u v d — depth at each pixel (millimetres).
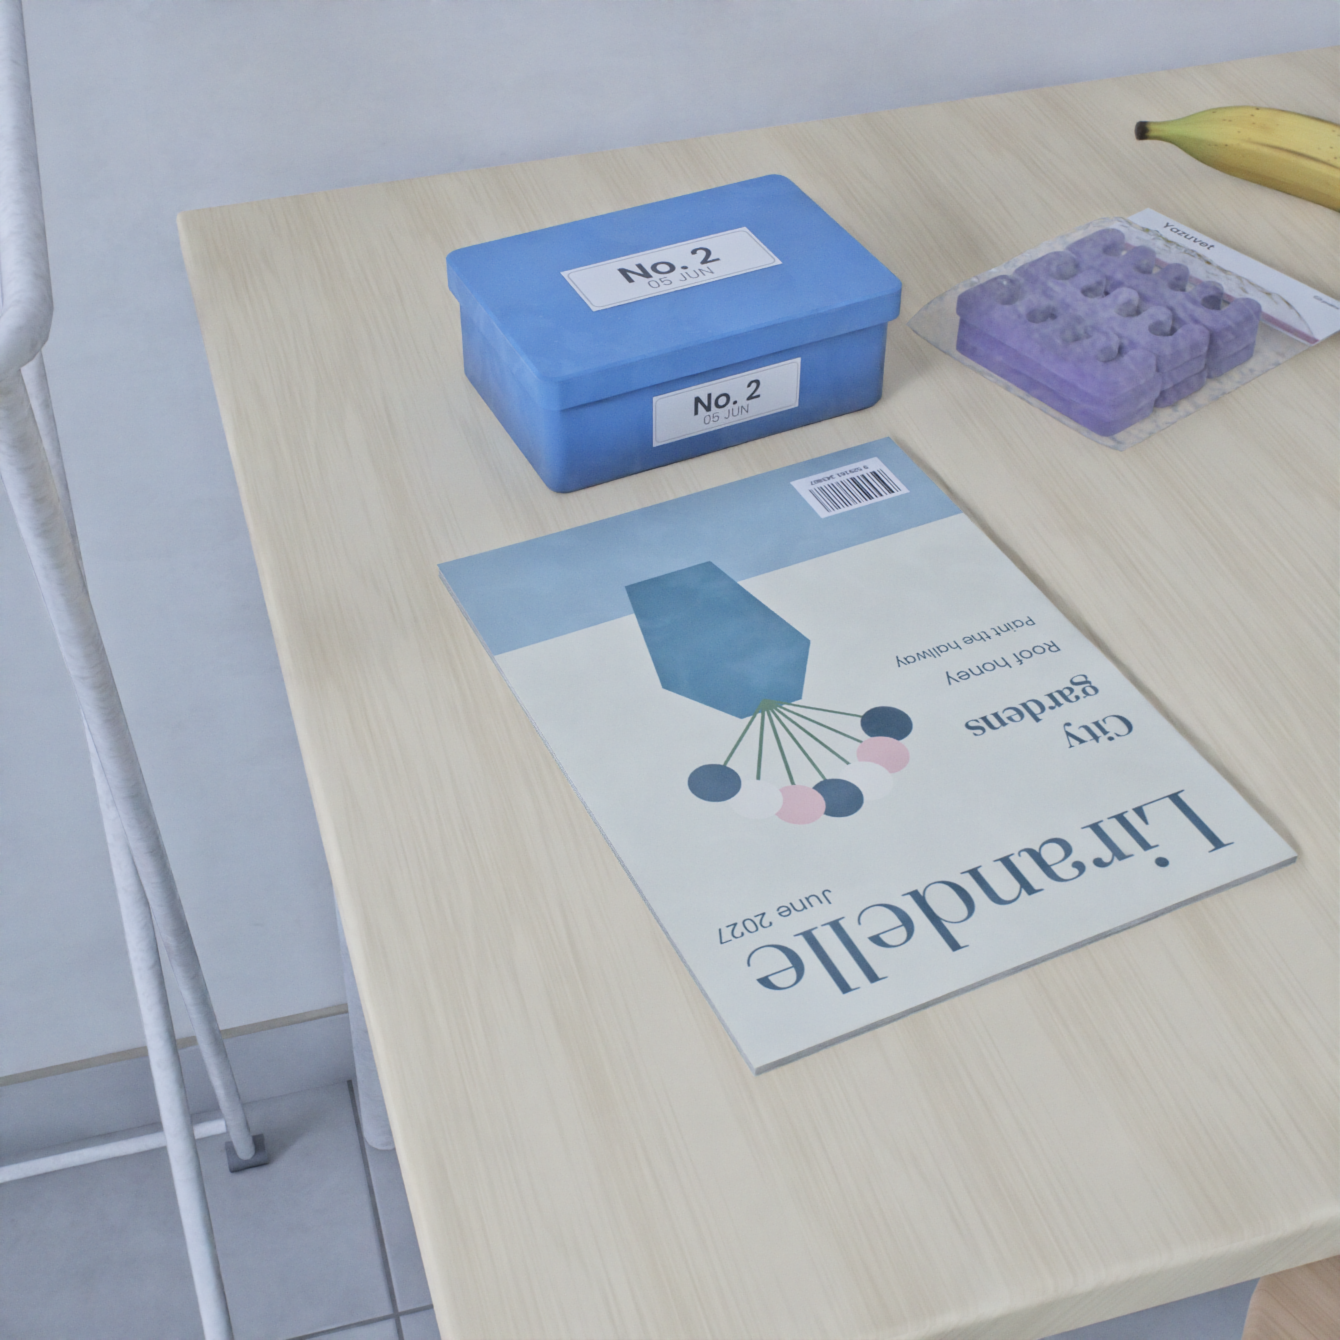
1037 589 819
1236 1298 1412
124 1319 1406
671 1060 649
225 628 1270
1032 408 922
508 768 750
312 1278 1429
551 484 872
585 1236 601
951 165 1096
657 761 746
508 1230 603
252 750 1337
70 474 1173
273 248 1035
